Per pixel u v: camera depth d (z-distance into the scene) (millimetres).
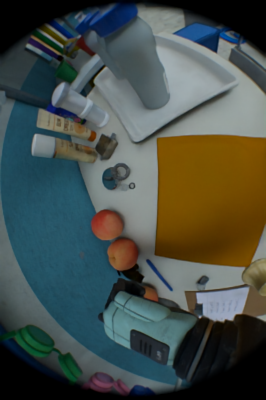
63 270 160
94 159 263
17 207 132
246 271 112
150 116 174
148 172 203
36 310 75
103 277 226
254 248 106
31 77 185
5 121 117
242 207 116
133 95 179
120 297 77
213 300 153
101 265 241
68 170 283
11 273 79
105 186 249
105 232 195
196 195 155
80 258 206
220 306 141
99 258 248
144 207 220
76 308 130
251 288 102
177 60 105
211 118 122
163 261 217
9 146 132
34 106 207
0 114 100
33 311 71
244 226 116
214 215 144
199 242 162
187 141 147
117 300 74
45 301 97
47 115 134
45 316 79
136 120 190
